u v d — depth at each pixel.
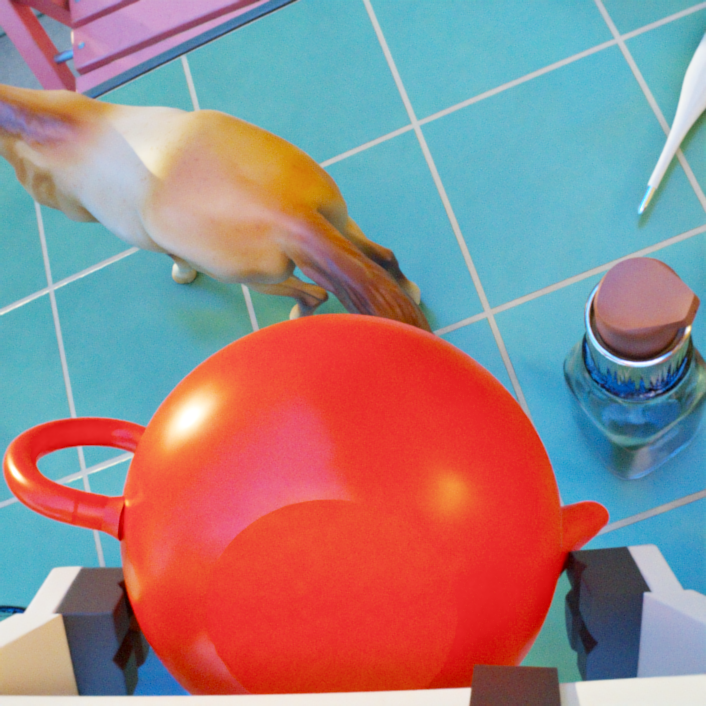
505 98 0.386
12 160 0.305
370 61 0.412
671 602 0.127
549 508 0.129
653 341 0.206
